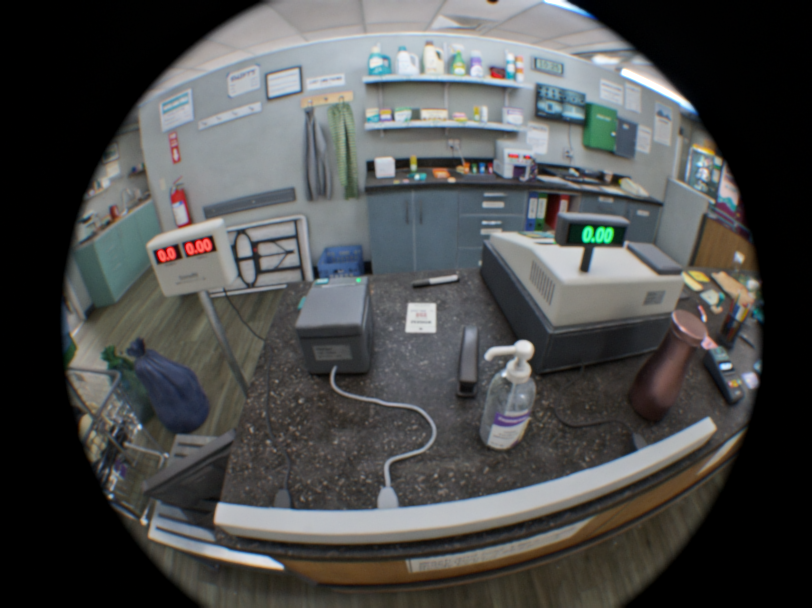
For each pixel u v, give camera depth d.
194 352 2.062
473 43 1.771
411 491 0.435
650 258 0.550
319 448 0.494
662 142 2.223
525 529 0.371
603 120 2.046
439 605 0.878
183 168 2.051
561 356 0.585
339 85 1.914
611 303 0.542
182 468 0.634
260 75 1.741
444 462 0.473
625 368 0.605
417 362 0.654
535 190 2.068
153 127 1.728
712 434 0.414
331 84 1.900
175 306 2.602
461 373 0.566
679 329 0.400
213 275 0.659
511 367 0.414
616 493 0.388
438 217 2.145
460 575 0.732
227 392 1.765
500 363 0.643
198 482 0.682
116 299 2.827
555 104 2.017
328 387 0.604
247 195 2.334
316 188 2.342
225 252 0.654
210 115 1.840
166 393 1.323
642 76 2.684
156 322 2.398
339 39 1.668
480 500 0.369
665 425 0.470
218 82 1.680
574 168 2.438
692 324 0.401
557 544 0.673
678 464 0.396
